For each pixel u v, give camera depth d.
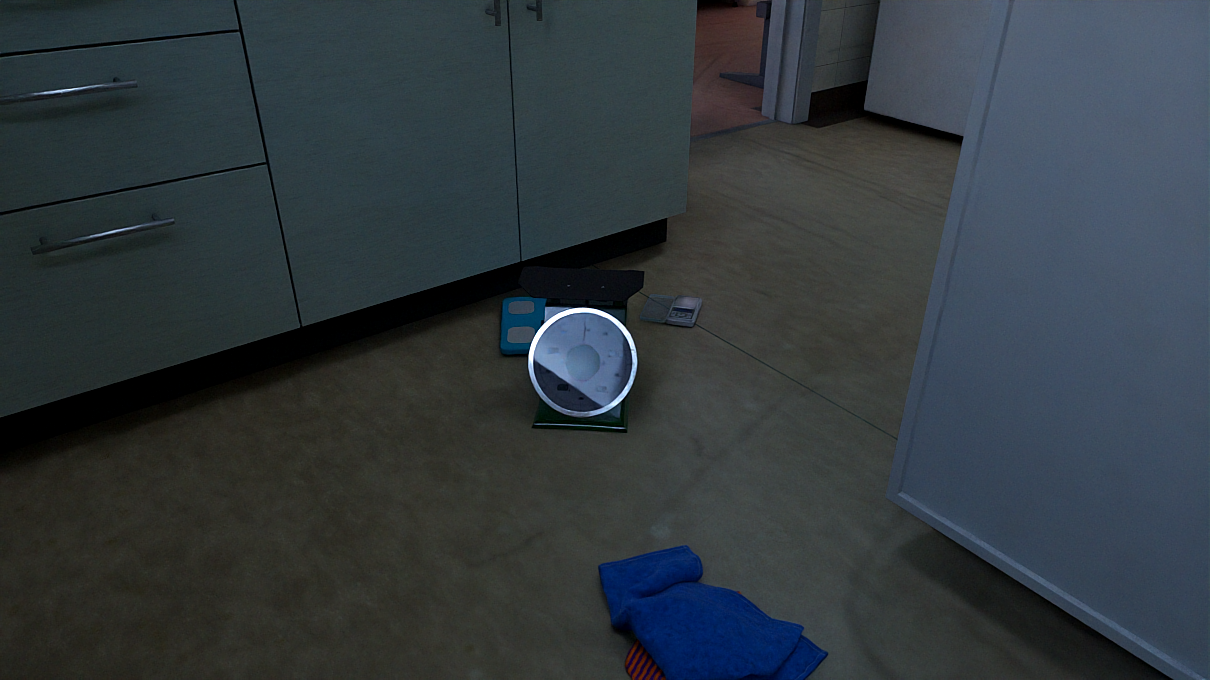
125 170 1.338
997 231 0.974
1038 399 0.998
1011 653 1.112
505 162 1.770
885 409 1.595
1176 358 0.862
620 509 1.348
